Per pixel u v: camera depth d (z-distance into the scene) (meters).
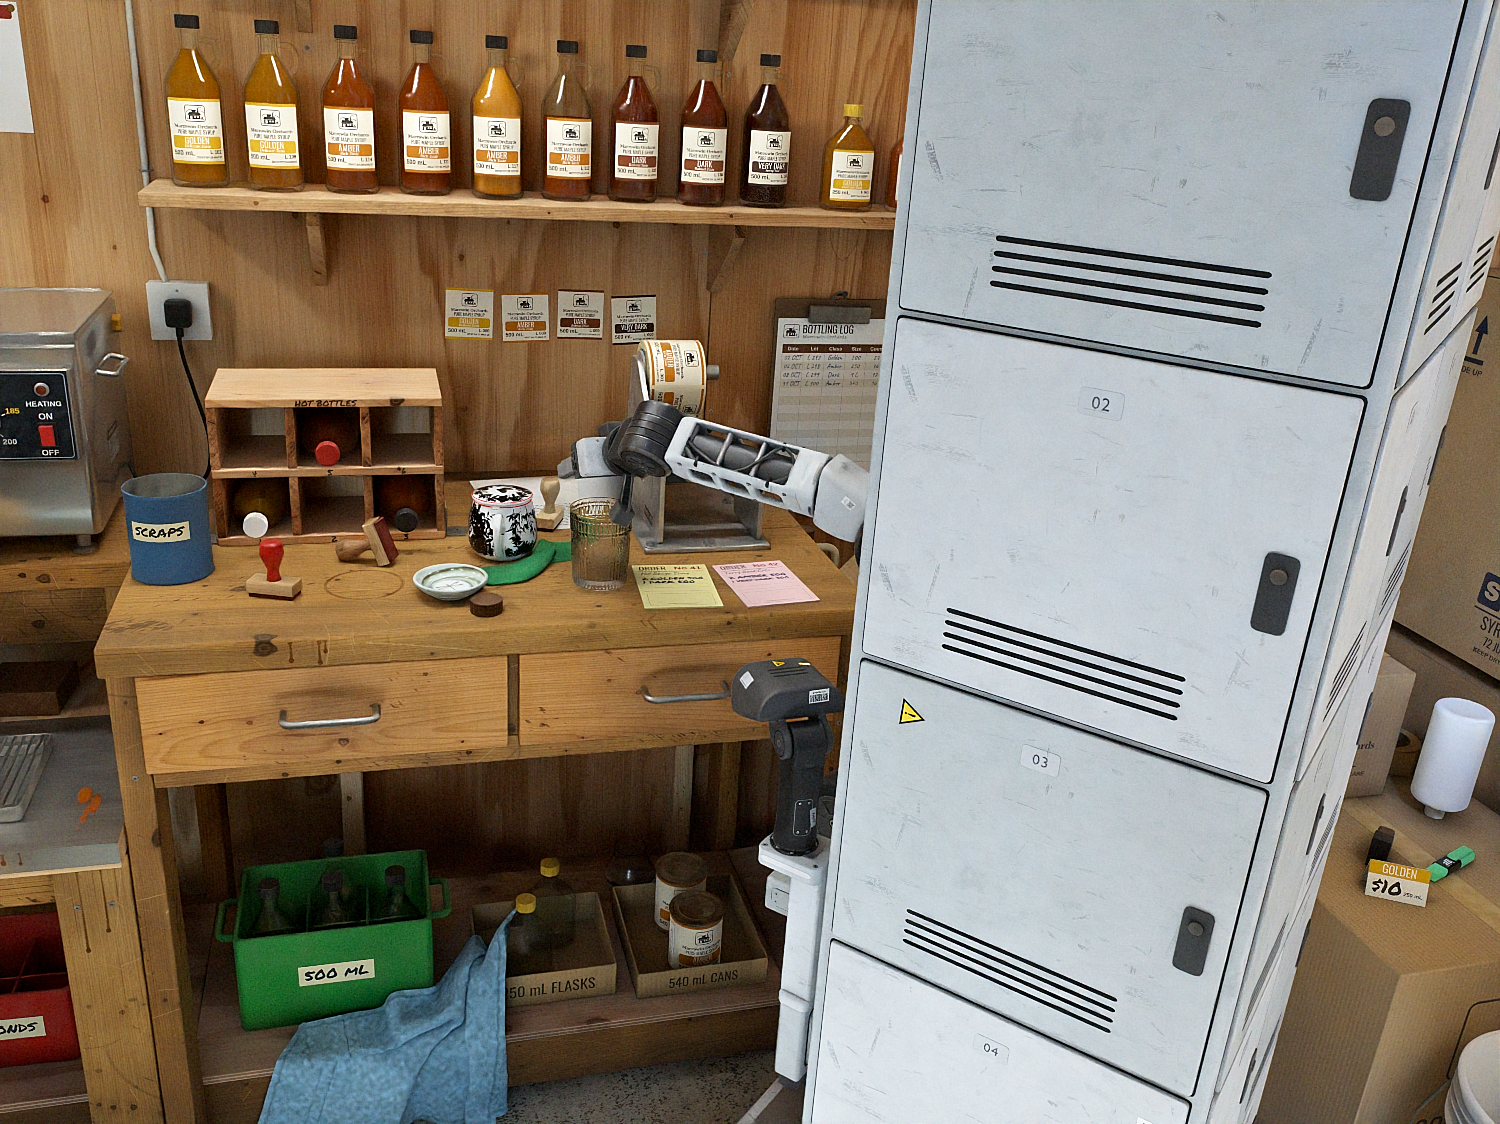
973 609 1.048
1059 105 0.898
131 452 1.944
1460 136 0.788
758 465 1.524
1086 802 1.040
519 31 1.935
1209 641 0.946
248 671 1.548
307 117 1.903
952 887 1.138
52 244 1.877
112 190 1.871
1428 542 2.370
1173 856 1.011
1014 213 0.937
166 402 2.001
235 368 2.009
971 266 0.967
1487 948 1.858
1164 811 1.004
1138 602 0.968
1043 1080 1.142
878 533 1.078
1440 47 0.766
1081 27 0.875
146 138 1.858
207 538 1.682
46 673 1.882
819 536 2.393
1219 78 0.837
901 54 2.098
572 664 1.659
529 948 2.176
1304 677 0.919
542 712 1.673
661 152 2.056
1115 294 0.913
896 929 1.186
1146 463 0.935
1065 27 0.881
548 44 1.952
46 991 1.833
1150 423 0.925
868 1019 1.237
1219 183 0.855
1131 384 0.925
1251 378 0.882
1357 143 0.804
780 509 2.085
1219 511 0.915
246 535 1.801
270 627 1.561
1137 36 0.857
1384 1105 1.891
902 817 1.147
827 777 1.637
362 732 1.617
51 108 1.813
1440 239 0.813
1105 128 0.885
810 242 2.177
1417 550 2.394
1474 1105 1.680
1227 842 0.982
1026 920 1.104
